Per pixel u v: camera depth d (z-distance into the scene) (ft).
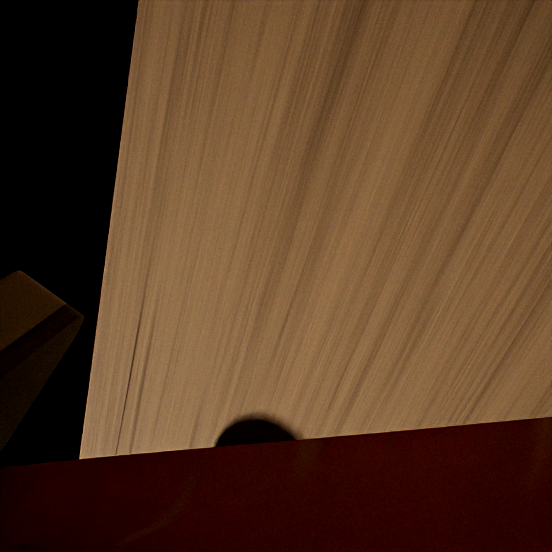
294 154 0.570
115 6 4.966
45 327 0.237
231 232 0.649
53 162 6.163
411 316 0.549
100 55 5.269
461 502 0.183
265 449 0.223
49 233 6.404
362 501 0.195
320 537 0.192
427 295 0.533
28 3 5.623
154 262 0.741
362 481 0.200
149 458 0.240
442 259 0.514
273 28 0.541
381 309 0.566
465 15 0.443
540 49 0.421
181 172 0.666
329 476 0.205
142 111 0.672
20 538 0.232
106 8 5.034
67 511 0.233
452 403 0.552
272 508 0.204
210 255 0.679
